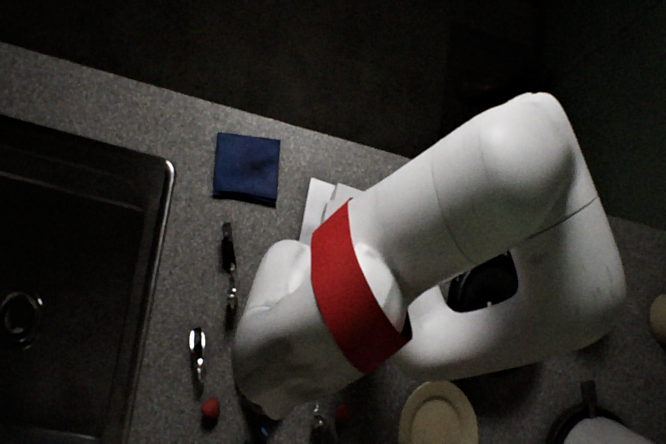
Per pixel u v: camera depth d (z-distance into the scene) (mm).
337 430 804
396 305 368
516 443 848
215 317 793
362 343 358
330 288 361
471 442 819
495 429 845
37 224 925
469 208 332
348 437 805
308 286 376
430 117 1865
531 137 328
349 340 357
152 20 1741
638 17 1372
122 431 750
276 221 825
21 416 887
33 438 850
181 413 770
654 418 892
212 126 825
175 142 813
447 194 339
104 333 923
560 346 407
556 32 1814
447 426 828
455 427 830
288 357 386
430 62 1889
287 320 379
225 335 793
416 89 1868
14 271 910
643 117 1292
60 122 788
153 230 790
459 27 1920
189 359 780
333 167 849
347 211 401
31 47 1668
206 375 782
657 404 896
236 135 818
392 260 371
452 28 1914
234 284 785
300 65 1808
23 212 923
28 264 915
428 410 826
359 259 368
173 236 796
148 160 799
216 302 796
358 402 814
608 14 1514
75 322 917
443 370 505
